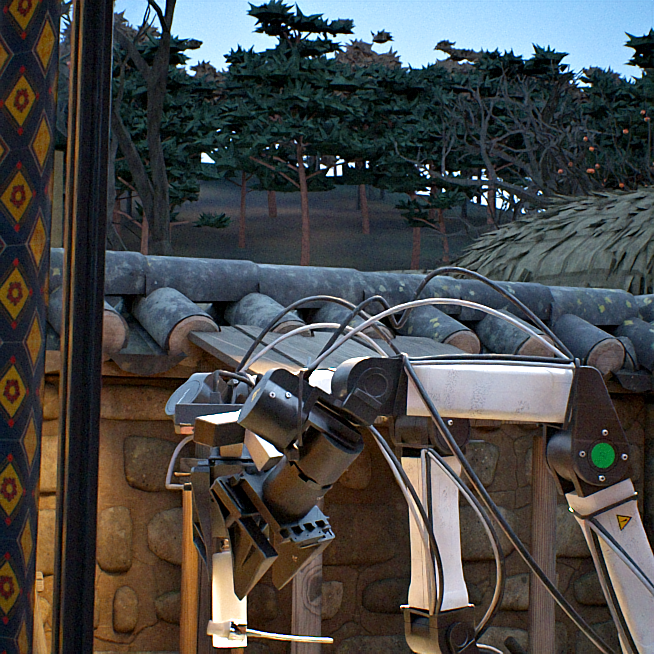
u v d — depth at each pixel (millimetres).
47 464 3491
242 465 1754
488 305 4194
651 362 4288
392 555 3958
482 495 1496
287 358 3460
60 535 958
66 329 965
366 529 3911
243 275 3837
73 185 969
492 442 4132
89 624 953
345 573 3893
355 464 3901
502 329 4114
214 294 3787
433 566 1982
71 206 968
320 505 3183
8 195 1003
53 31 967
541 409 1642
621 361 4218
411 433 2024
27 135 993
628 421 4353
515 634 4132
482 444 4102
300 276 3925
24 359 982
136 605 3586
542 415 1643
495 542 1959
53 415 3504
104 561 3560
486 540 4089
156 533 3626
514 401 1639
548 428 1709
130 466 3599
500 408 1635
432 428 1989
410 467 2033
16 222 997
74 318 954
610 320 4414
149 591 3625
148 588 3624
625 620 1672
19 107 1001
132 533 3608
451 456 2020
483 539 4084
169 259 3776
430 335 3958
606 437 1639
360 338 3776
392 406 1598
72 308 956
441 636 2002
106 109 969
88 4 965
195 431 1640
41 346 953
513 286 4272
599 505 1648
